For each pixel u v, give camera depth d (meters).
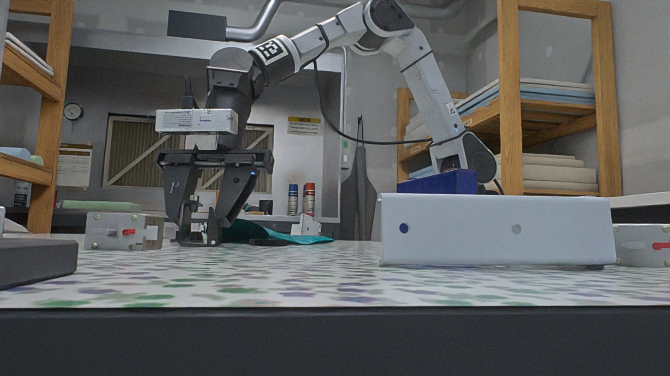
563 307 0.106
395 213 0.230
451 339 0.099
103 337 0.086
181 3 3.320
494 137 2.799
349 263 0.246
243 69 0.574
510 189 1.957
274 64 0.606
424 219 0.232
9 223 1.823
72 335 0.085
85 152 2.807
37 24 2.295
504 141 1.984
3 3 0.133
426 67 0.698
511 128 1.995
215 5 3.370
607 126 2.097
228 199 0.498
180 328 0.089
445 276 0.177
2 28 0.133
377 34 0.664
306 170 3.073
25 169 1.823
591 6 2.163
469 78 3.653
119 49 2.360
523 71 2.915
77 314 0.086
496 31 3.272
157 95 2.937
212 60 0.577
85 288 0.113
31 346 0.084
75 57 2.721
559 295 0.124
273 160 0.542
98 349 0.086
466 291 0.128
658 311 0.110
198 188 2.922
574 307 0.107
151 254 0.288
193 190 0.535
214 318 0.090
